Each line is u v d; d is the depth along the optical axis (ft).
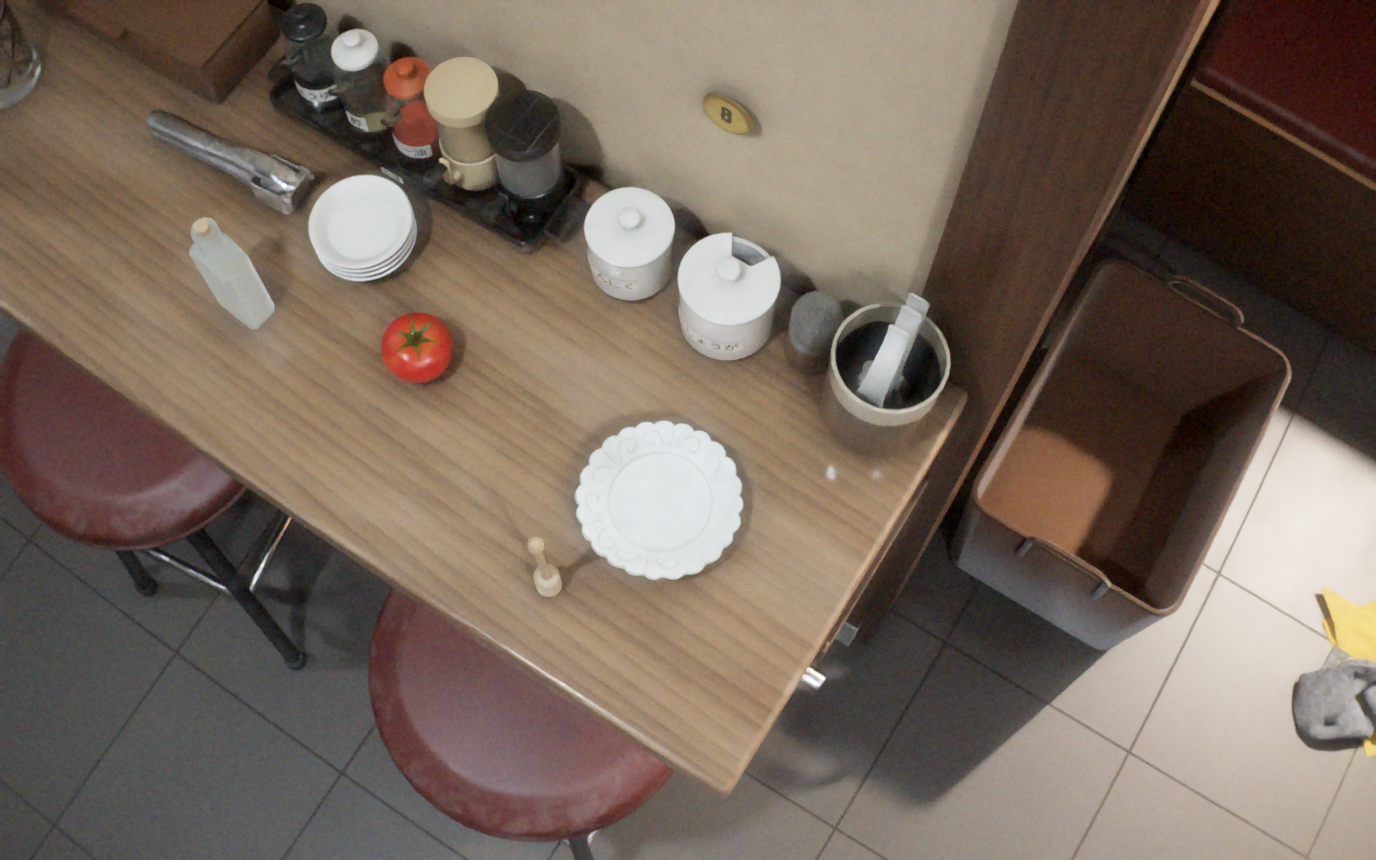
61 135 4.266
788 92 3.331
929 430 3.912
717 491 3.780
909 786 6.325
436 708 4.532
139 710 6.427
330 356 3.989
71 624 6.573
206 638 6.557
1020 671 6.515
